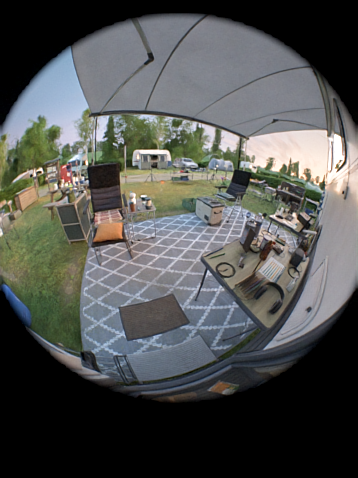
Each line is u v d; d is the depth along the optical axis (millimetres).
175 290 1080
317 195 3030
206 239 1956
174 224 2375
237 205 3575
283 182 3359
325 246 340
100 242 1092
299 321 108
